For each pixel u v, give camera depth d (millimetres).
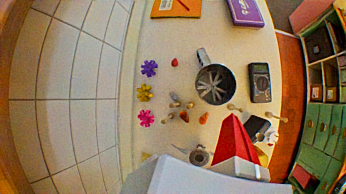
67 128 176
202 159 275
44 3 79
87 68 226
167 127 379
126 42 347
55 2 101
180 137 367
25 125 83
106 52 280
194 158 278
